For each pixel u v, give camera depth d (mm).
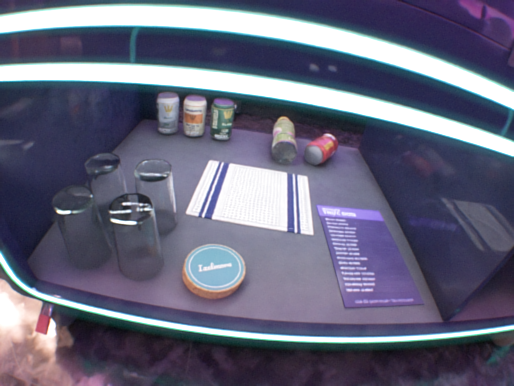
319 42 155
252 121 1391
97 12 142
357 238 554
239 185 642
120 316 362
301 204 618
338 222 587
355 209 634
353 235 560
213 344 499
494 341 526
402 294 449
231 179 657
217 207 570
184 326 365
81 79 169
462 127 180
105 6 141
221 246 465
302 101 178
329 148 756
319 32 151
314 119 1465
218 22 149
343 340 381
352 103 177
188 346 487
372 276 476
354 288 451
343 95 174
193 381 434
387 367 490
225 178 657
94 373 406
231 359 480
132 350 458
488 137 183
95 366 416
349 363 495
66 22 144
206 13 146
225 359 478
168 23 149
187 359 466
